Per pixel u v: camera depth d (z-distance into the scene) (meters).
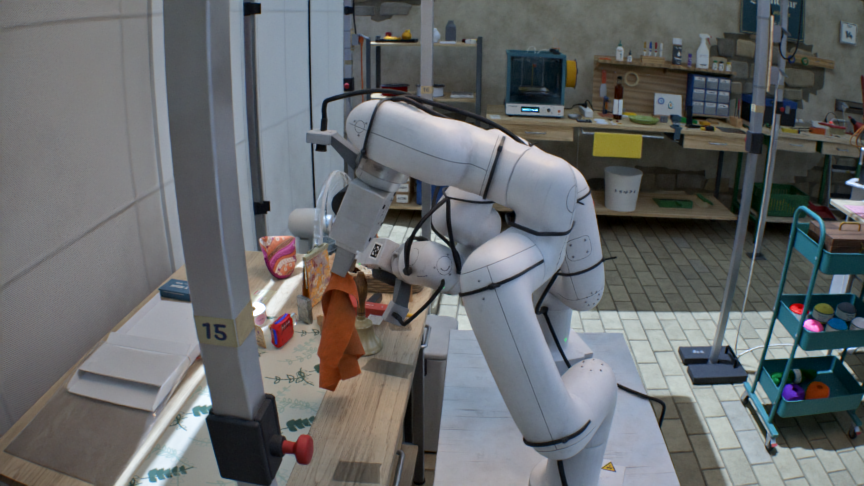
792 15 3.730
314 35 2.745
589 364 0.728
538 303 1.009
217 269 0.445
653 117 3.628
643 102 3.970
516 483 0.890
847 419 1.844
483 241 1.006
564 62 3.478
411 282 1.034
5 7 0.823
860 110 3.883
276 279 1.445
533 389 0.623
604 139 3.431
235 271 0.460
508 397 0.647
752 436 1.855
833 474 1.573
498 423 1.044
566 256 0.955
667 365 2.367
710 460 1.767
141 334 1.141
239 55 1.976
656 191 4.342
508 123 3.516
